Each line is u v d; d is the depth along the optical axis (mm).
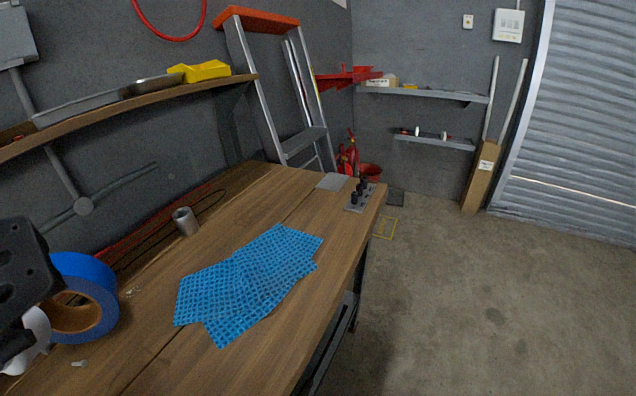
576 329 623
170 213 452
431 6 1027
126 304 249
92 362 169
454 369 678
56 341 155
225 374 183
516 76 990
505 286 949
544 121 985
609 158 795
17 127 184
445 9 998
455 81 1219
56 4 185
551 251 1062
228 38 498
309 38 936
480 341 747
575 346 564
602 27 522
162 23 380
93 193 352
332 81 919
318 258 320
